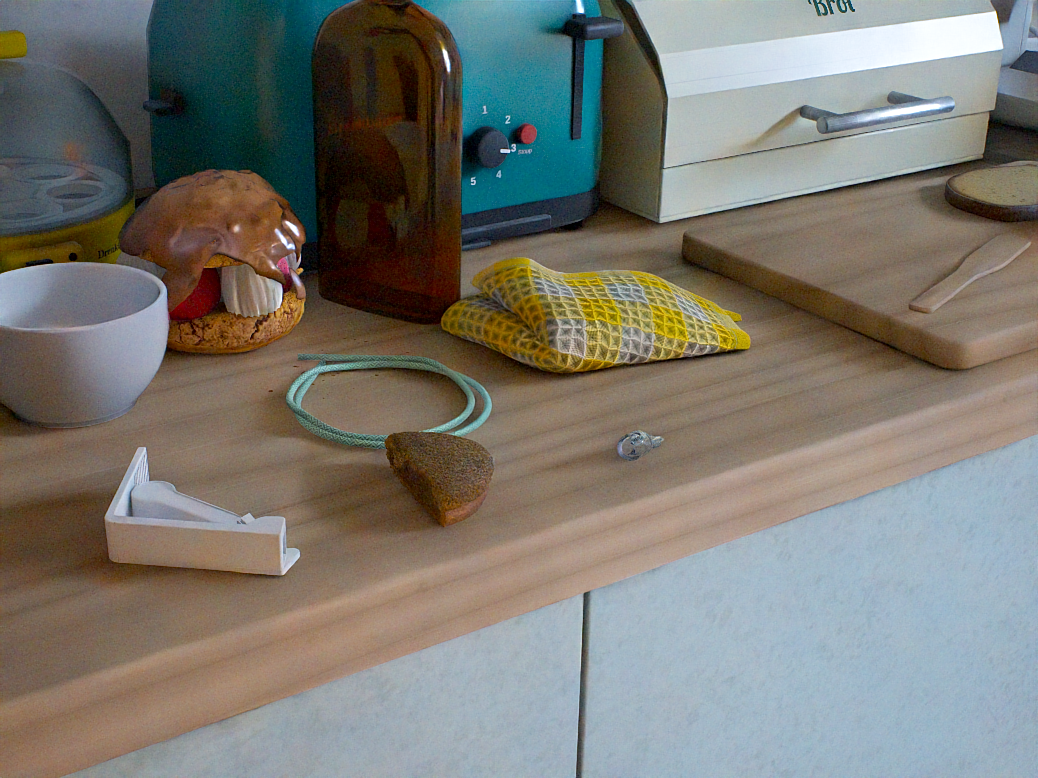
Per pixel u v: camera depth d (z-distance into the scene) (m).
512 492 0.715
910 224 1.051
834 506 0.834
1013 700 1.013
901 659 0.922
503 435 0.772
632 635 0.776
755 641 0.835
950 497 0.894
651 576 0.769
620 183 1.107
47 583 0.633
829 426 0.790
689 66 1.054
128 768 0.626
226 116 0.916
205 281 0.838
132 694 0.585
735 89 1.075
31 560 0.650
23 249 0.871
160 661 0.587
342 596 0.630
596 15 1.027
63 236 0.882
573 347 0.827
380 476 0.728
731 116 1.081
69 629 0.602
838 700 0.899
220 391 0.815
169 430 0.769
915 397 0.826
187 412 0.789
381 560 0.656
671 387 0.832
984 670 0.980
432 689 0.709
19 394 0.744
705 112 1.066
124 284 0.813
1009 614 0.974
